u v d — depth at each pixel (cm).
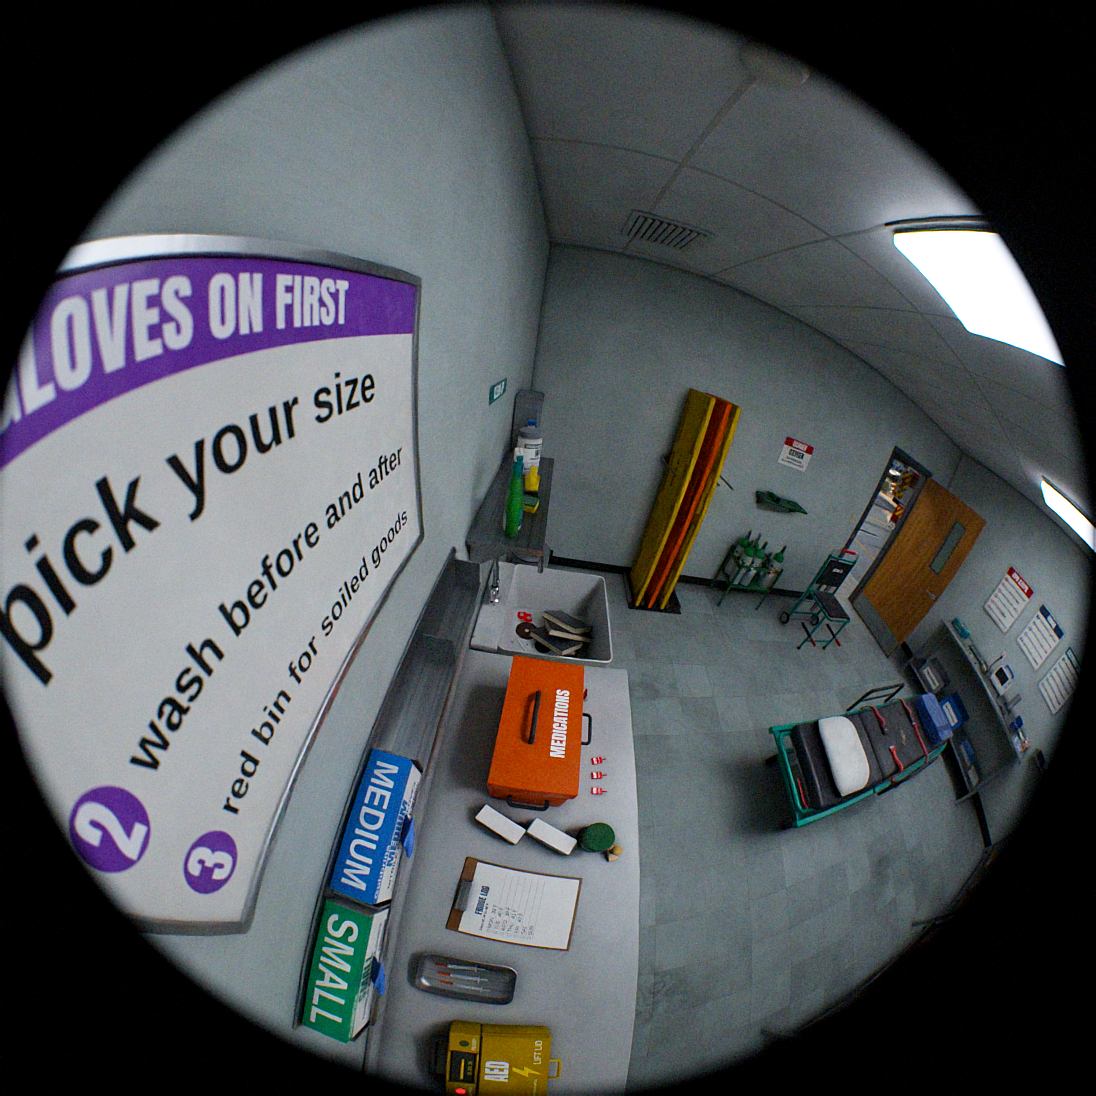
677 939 72.3
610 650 132.2
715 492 252.6
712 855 112.0
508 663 115.6
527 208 74.2
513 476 91.2
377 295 24.9
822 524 255.0
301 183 9.1
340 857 25.1
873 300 66.7
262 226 9.0
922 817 74.8
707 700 203.1
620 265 159.6
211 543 13.8
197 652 12.5
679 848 118.5
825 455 214.5
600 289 171.9
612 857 61.2
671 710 196.1
